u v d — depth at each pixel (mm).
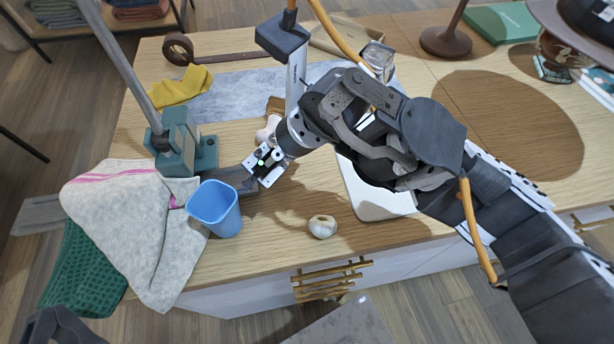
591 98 650
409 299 1226
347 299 1224
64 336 271
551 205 246
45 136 1762
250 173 332
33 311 1188
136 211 404
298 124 282
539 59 717
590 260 196
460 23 846
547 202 246
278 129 311
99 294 370
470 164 233
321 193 497
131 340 1130
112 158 531
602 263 211
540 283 205
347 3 2828
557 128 594
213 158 521
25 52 2292
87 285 368
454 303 1218
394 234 453
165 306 374
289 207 480
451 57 735
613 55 346
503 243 267
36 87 2037
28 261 1310
